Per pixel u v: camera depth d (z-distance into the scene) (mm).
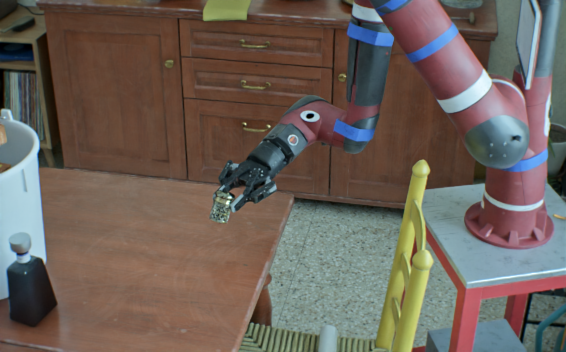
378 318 2745
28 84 3361
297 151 1778
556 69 3274
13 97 3413
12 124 1680
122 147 3338
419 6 1460
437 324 2716
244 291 1644
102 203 1936
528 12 1643
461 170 3077
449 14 2923
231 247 1780
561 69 3270
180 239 1806
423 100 2972
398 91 2975
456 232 1880
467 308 1749
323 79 3011
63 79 3235
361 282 2921
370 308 2792
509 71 3321
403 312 1477
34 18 3359
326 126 1802
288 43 2971
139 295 1630
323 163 3183
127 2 3039
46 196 1963
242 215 1893
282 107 3101
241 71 3062
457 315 1782
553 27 1630
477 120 1529
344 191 3225
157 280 1674
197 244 1789
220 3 3011
